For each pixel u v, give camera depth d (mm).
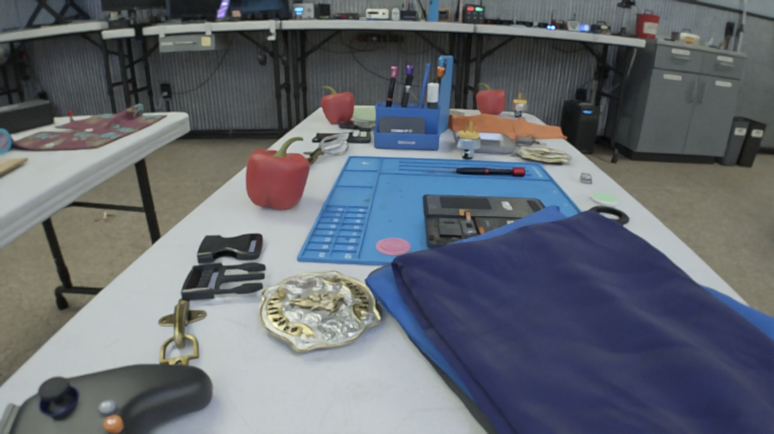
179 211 2008
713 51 2639
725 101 2801
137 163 1062
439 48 2810
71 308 1269
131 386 215
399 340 309
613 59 3190
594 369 245
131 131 893
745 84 3286
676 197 2354
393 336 313
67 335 291
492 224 474
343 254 419
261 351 293
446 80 861
